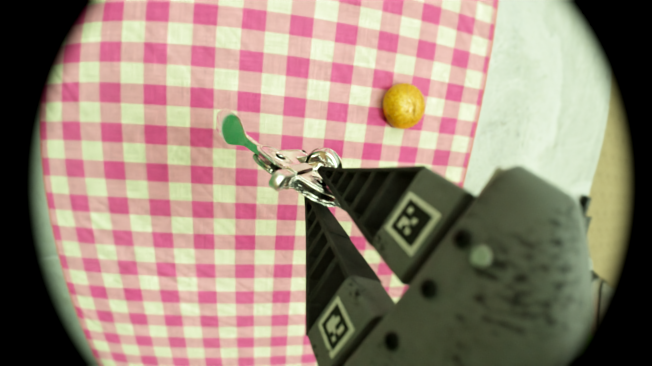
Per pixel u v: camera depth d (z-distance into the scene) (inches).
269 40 15.10
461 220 3.06
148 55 13.96
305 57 15.77
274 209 18.18
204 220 17.43
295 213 18.57
